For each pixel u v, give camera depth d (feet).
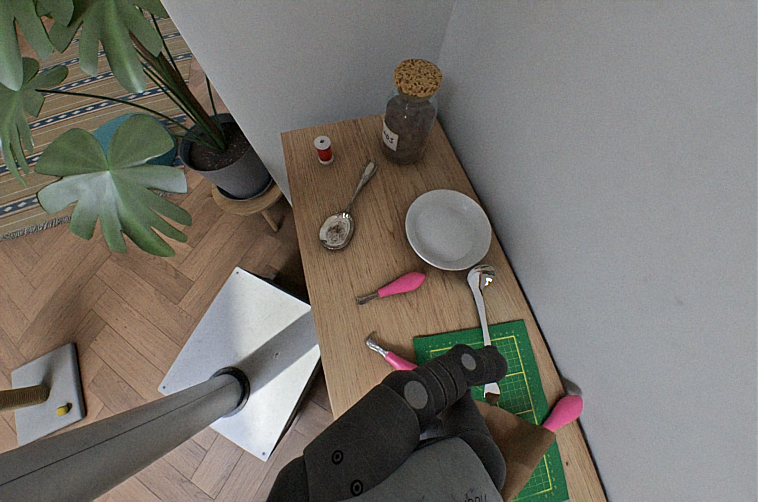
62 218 3.828
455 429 0.322
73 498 0.748
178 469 2.690
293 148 1.325
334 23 1.037
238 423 2.151
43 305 3.280
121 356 3.121
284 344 2.431
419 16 1.101
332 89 1.360
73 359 2.987
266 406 2.219
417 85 0.888
